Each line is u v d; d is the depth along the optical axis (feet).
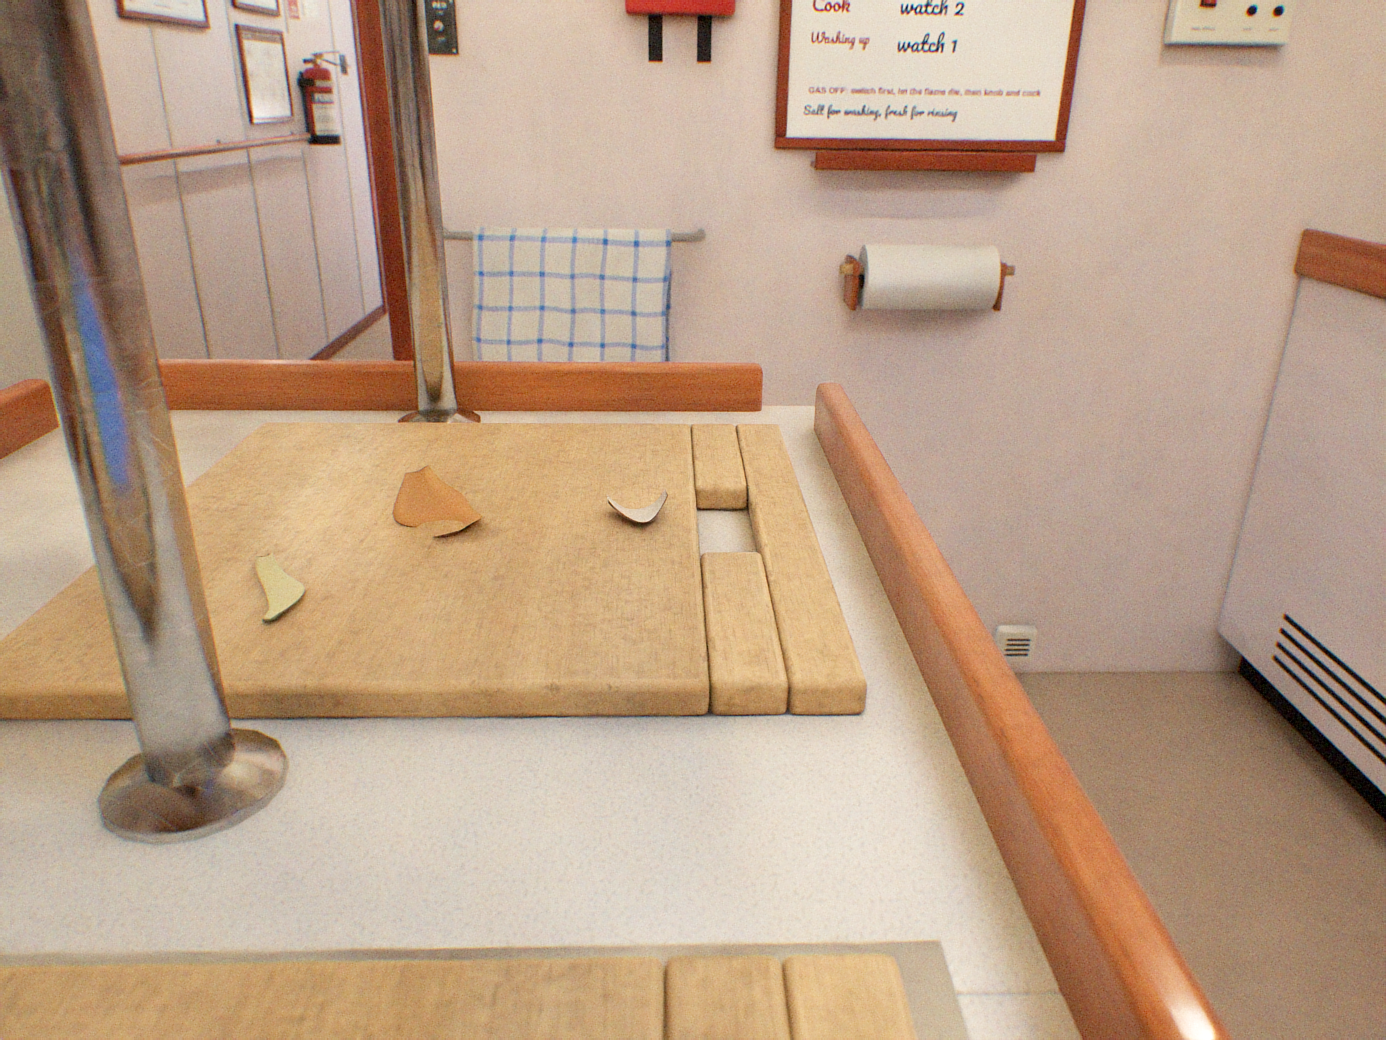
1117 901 0.971
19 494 2.244
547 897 1.146
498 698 1.453
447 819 1.266
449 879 1.170
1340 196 6.026
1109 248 6.103
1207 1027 0.841
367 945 1.078
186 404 2.835
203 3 11.068
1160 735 6.548
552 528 1.960
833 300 6.174
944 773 1.364
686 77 5.666
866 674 1.594
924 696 1.538
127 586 1.149
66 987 0.948
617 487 2.166
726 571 1.794
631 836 1.241
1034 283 6.171
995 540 6.836
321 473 2.222
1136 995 0.880
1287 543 6.329
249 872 1.176
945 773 1.364
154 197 10.083
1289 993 4.672
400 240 5.926
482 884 1.163
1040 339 6.308
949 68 5.645
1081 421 6.525
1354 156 5.939
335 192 15.623
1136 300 6.231
